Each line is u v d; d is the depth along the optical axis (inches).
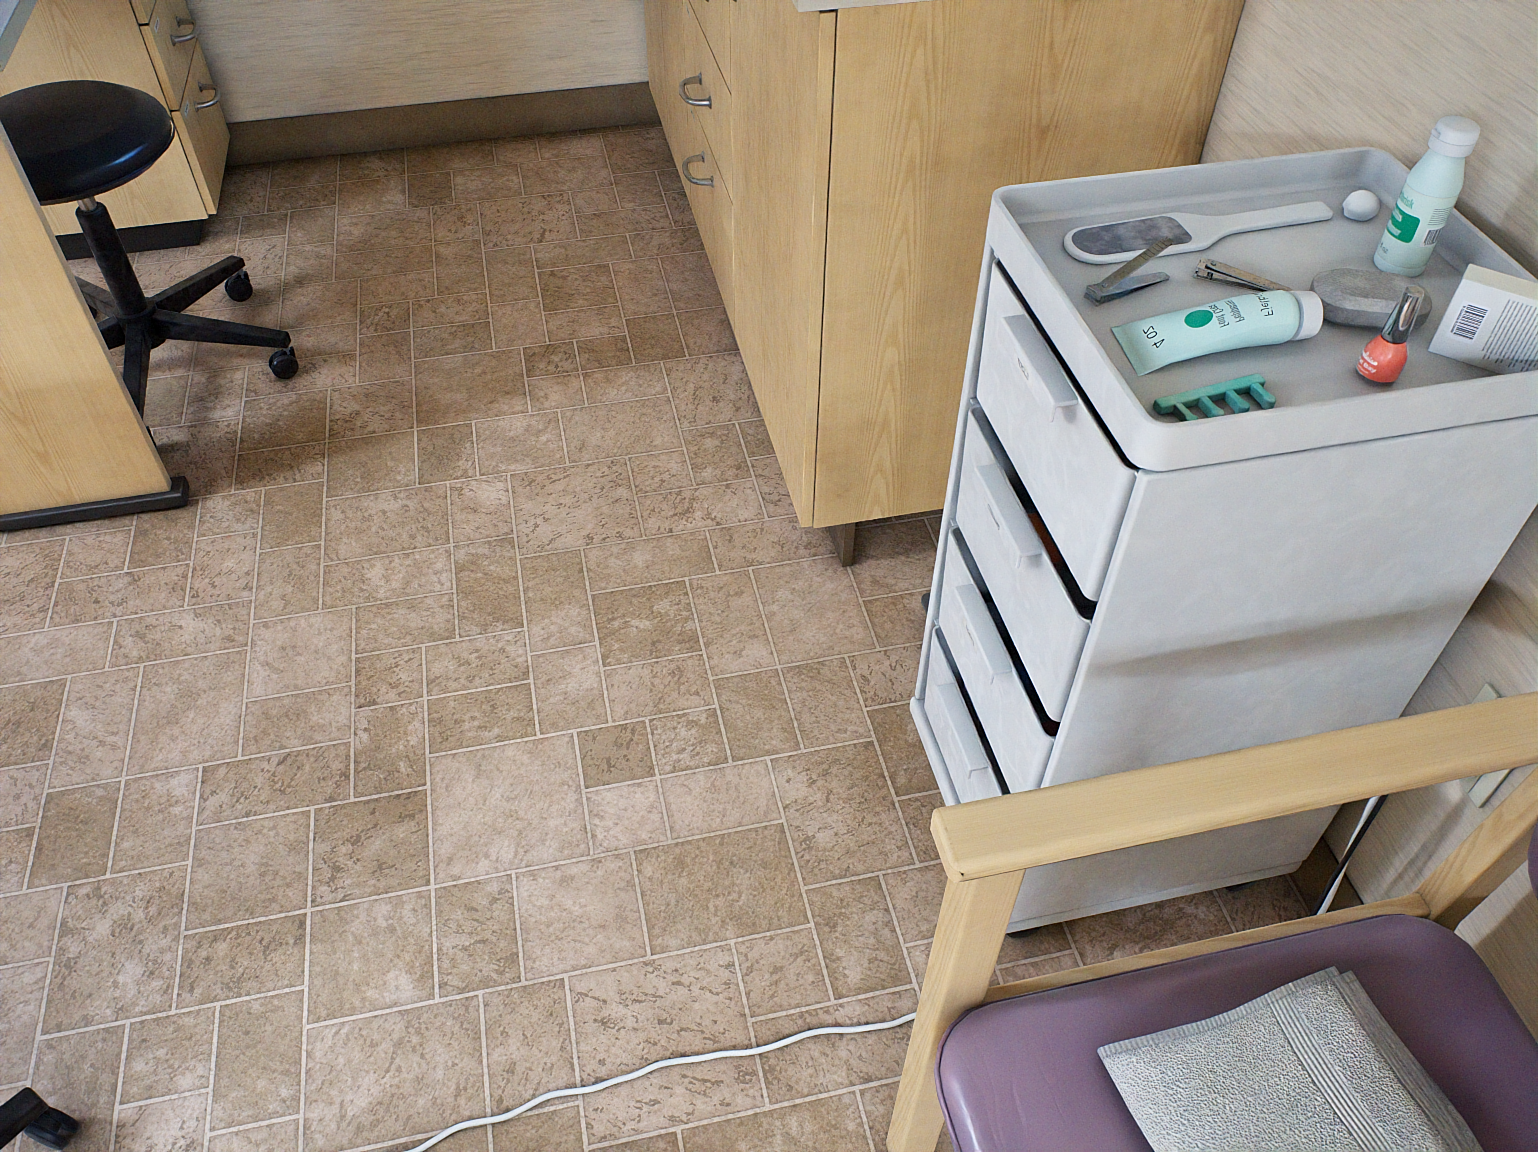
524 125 112.38
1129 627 39.54
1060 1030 37.62
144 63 88.34
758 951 57.74
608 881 60.26
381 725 66.75
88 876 60.35
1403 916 40.56
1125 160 57.93
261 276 96.96
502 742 65.99
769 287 69.55
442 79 107.87
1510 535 40.51
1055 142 56.40
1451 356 37.38
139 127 74.27
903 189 56.47
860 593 73.53
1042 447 41.29
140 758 65.21
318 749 65.65
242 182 107.16
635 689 68.49
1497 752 33.70
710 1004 55.95
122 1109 52.61
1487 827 40.27
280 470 81.08
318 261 98.44
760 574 74.60
